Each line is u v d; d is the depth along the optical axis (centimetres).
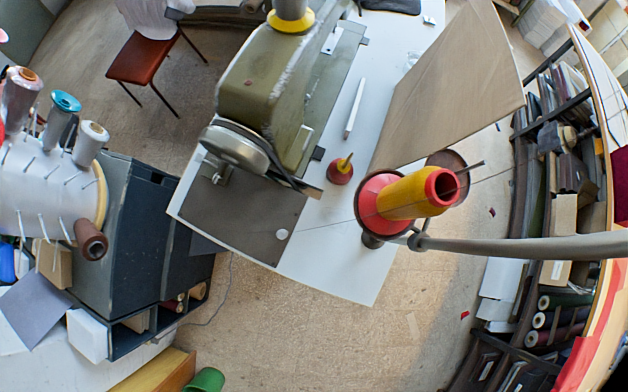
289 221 50.8
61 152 35.7
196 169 55.0
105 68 164.5
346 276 47.0
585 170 65.2
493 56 20.4
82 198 37.3
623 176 25.7
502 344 64.1
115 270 43.9
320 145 55.6
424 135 33.0
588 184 53.3
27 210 22.3
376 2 67.9
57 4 207.3
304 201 51.9
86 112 151.9
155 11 97.7
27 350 15.4
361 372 95.6
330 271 47.5
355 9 68.7
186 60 158.1
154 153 138.0
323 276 47.3
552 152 82.7
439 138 28.3
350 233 49.7
